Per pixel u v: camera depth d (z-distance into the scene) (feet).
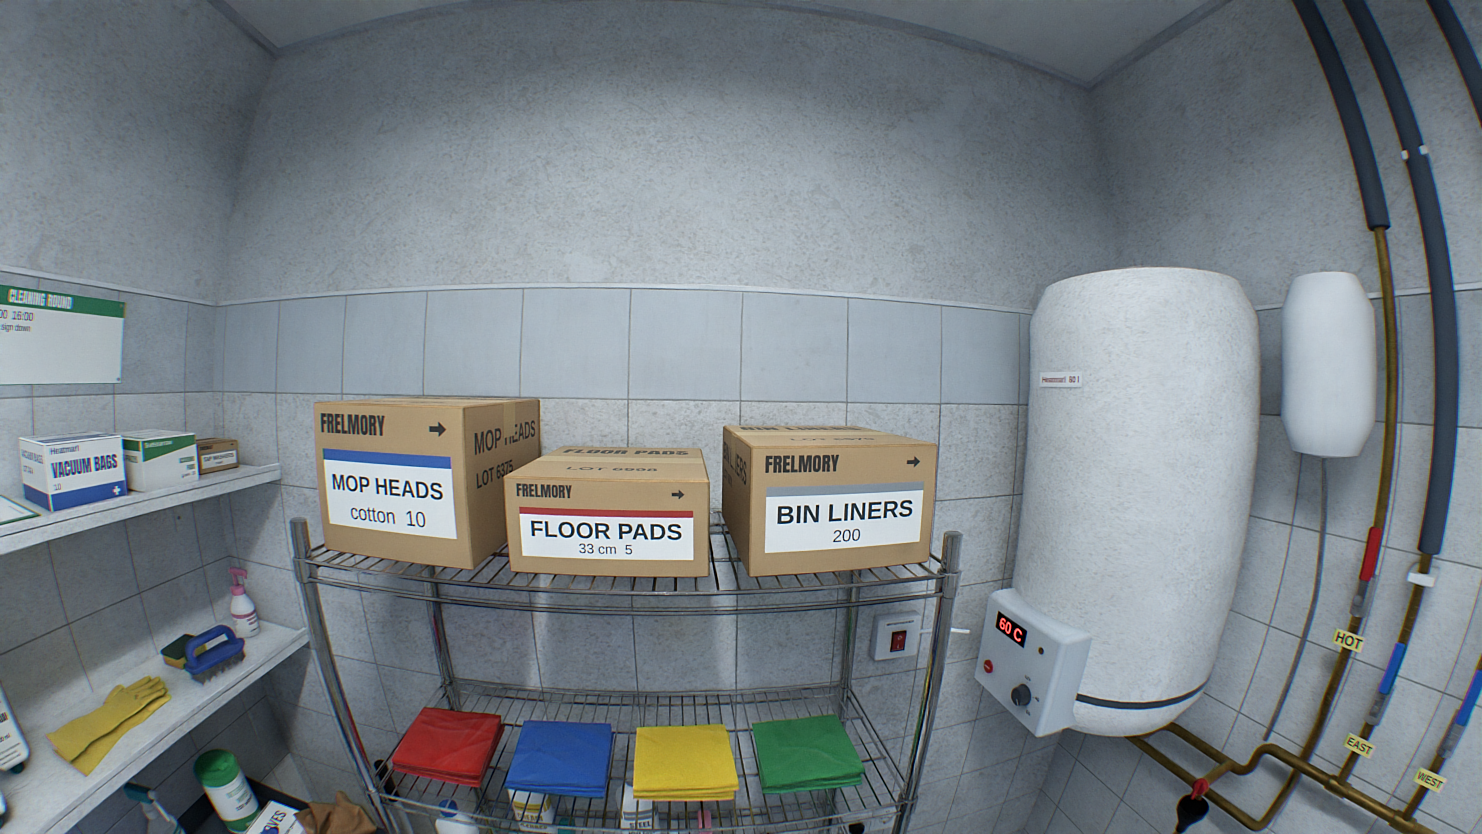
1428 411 0.877
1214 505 1.629
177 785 1.071
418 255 2.572
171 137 1.488
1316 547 1.515
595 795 1.802
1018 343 3.120
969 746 3.202
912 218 3.014
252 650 1.929
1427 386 0.885
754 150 2.855
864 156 2.958
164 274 1.720
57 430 0.878
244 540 2.349
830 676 2.993
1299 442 1.438
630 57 2.719
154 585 1.516
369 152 2.475
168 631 1.538
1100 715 1.808
